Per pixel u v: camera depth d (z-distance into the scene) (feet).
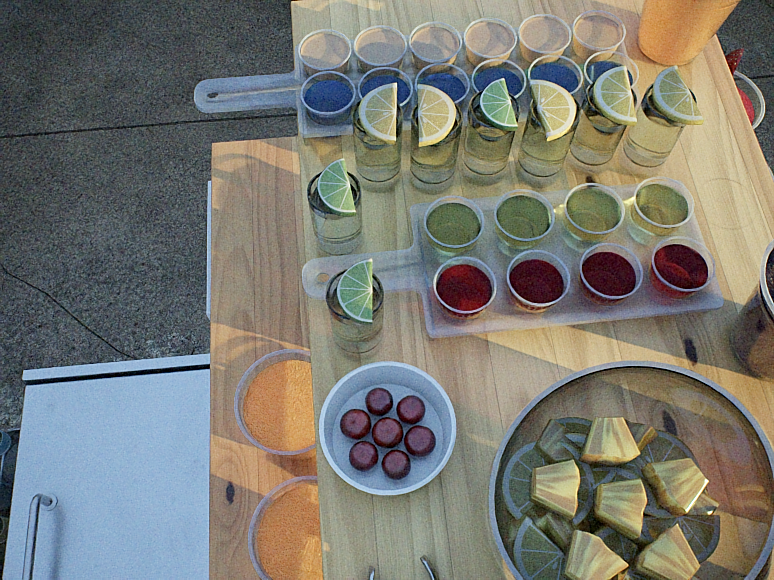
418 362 1.801
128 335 5.879
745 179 2.026
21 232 6.299
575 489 1.352
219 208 2.773
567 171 2.042
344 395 1.717
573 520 1.400
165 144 6.693
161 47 7.201
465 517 1.641
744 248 1.932
